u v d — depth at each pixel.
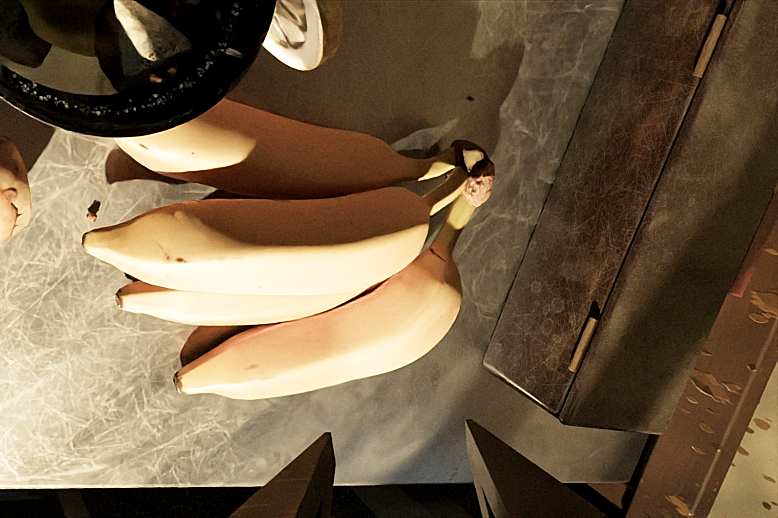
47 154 0.298
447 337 0.439
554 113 0.425
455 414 0.464
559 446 0.527
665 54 0.398
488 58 0.390
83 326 0.327
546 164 0.435
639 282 0.399
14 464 0.331
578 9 0.410
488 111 0.401
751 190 0.423
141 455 0.362
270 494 0.178
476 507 2.046
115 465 0.357
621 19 0.423
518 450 0.506
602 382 0.411
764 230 0.444
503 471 0.178
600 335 0.399
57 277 0.315
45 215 0.305
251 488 1.636
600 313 0.403
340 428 0.420
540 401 0.421
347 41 0.347
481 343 0.455
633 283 0.397
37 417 0.330
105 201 0.315
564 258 0.425
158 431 0.363
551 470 0.532
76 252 0.316
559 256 0.427
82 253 0.317
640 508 0.560
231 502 1.621
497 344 0.451
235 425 0.384
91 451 0.348
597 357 0.402
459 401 0.462
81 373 0.334
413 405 0.443
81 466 0.348
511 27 0.391
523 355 0.435
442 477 0.476
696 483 0.531
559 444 0.527
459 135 0.397
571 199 0.428
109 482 0.358
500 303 0.452
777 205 0.442
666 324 0.423
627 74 0.414
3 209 0.264
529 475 0.175
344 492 1.780
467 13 0.375
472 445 0.198
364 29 0.349
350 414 0.421
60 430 0.337
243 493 1.629
